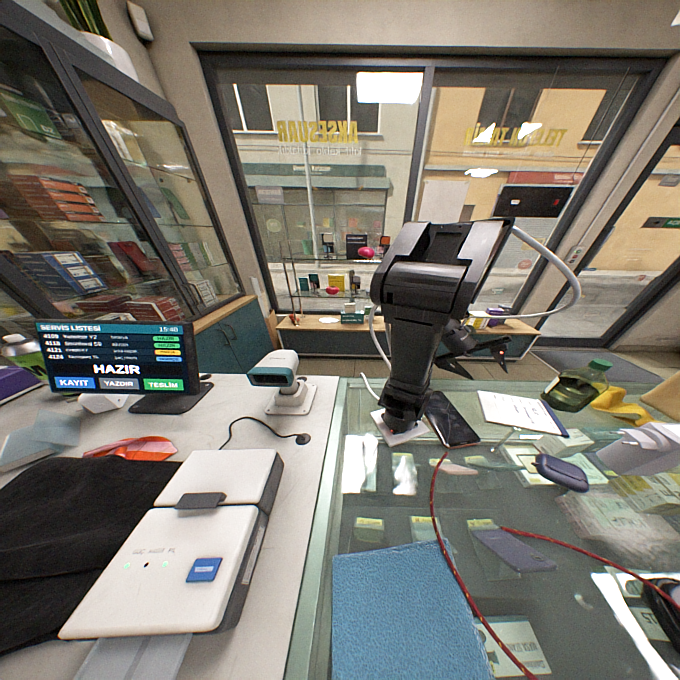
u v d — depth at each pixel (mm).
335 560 246
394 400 401
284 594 225
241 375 562
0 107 584
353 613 212
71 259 682
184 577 191
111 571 194
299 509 294
